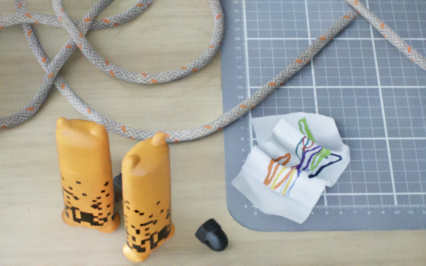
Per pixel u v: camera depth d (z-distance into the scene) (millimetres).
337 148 874
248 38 942
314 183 841
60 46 937
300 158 861
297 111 899
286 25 952
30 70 922
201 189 857
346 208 846
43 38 942
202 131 878
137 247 807
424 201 851
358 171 866
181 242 830
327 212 844
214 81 919
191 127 891
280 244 830
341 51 936
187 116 897
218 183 861
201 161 872
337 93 910
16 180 858
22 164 867
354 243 832
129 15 949
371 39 945
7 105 900
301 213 842
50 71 901
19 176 861
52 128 888
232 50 934
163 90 912
